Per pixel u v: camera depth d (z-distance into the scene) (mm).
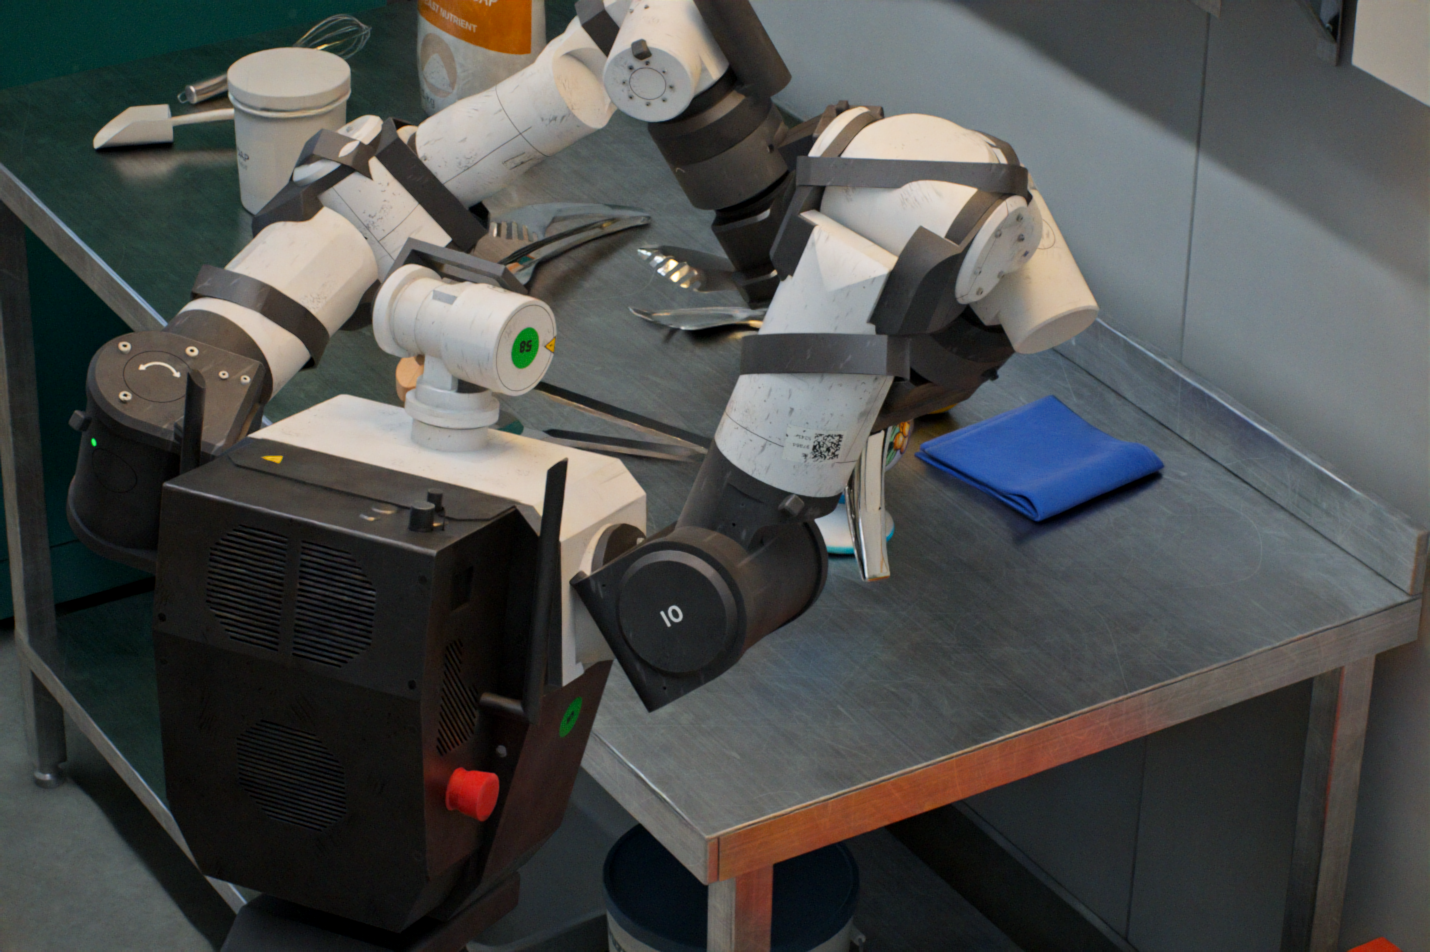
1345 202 3197
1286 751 3471
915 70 3724
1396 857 3365
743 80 2711
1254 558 3217
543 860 3943
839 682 3039
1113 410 3440
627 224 3740
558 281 3644
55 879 4245
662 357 3513
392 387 3454
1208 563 3209
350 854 2485
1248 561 3213
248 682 2449
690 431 3392
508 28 3816
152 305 3588
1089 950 3839
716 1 2674
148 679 4231
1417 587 3164
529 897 3886
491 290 2533
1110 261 3519
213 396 2609
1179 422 3393
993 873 3966
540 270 3663
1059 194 3564
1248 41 3255
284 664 2428
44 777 4396
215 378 2621
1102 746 3041
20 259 4067
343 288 2757
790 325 2392
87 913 4191
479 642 2459
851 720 2992
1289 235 3276
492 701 2477
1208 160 3349
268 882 2530
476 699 2475
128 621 4336
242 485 2447
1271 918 3559
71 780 4417
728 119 2708
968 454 3340
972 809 3986
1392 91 3106
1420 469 3200
